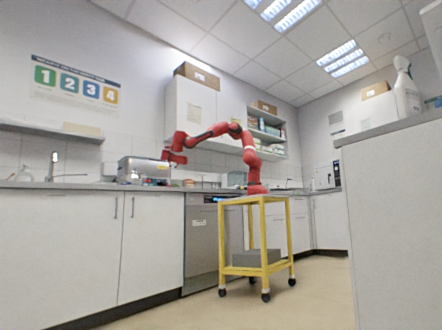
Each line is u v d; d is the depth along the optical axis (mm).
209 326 1300
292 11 2349
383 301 771
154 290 1674
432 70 2979
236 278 2252
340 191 3024
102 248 1494
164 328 1335
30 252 1283
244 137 1999
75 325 1415
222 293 1771
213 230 2092
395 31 2716
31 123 1652
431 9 873
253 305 1551
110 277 1504
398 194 766
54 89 1874
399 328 734
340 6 2329
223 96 2730
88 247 1447
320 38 2725
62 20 1990
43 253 1315
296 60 3077
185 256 1869
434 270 684
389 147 797
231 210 2224
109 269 1505
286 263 1866
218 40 2636
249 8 2271
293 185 3918
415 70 3112
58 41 1946
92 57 2090
